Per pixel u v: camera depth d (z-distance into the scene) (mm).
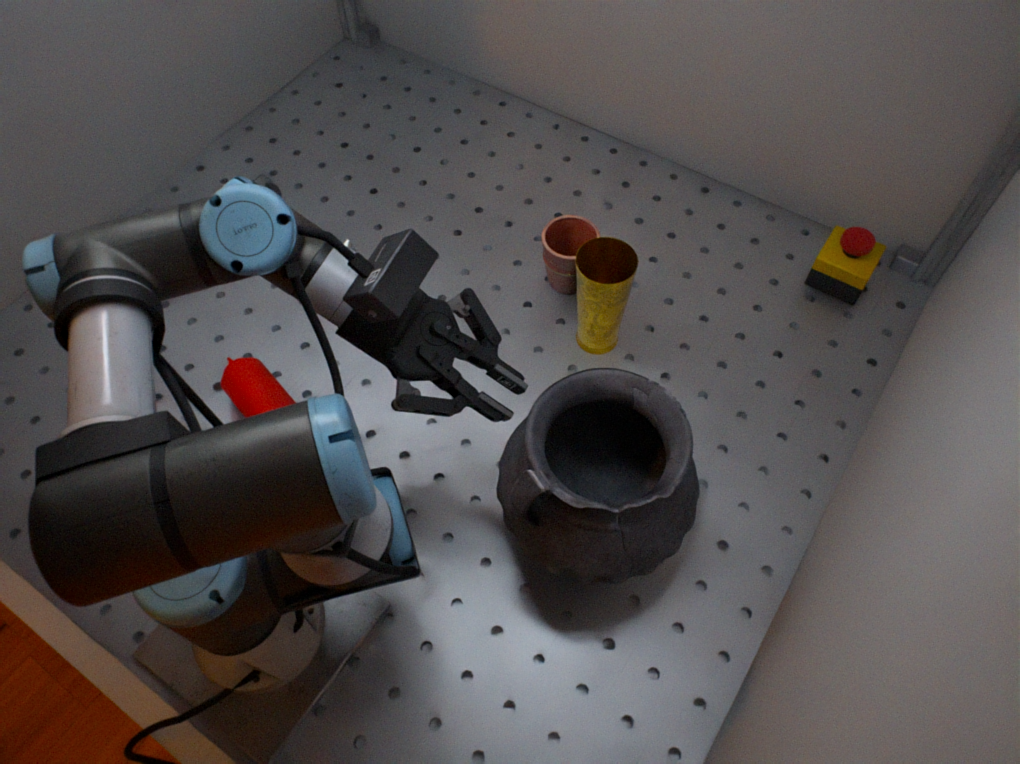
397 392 663
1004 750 211
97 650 782
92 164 1028
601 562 680
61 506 390
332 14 1269
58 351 979
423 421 912
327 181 1132
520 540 709
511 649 770
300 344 976
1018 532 284
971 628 278
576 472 823
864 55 860
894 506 513
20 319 1009
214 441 410
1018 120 787
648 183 1114
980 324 565
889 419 746
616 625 780
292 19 1202
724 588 797
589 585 802
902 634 351
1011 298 511
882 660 359
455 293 1014
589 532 668
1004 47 773
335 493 408
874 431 803
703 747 718
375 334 641
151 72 1037
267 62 1200
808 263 1027
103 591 401
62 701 1488
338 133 1188
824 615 542
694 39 967
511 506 712
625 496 810
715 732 725
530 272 1030
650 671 767
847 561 567
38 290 511
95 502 391
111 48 973
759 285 1009
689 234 1060
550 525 681
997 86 804
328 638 769
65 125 970
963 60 804
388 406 924
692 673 753
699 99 1029
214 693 743
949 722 254
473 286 1020
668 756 715
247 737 722
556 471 816
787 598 759
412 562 644
